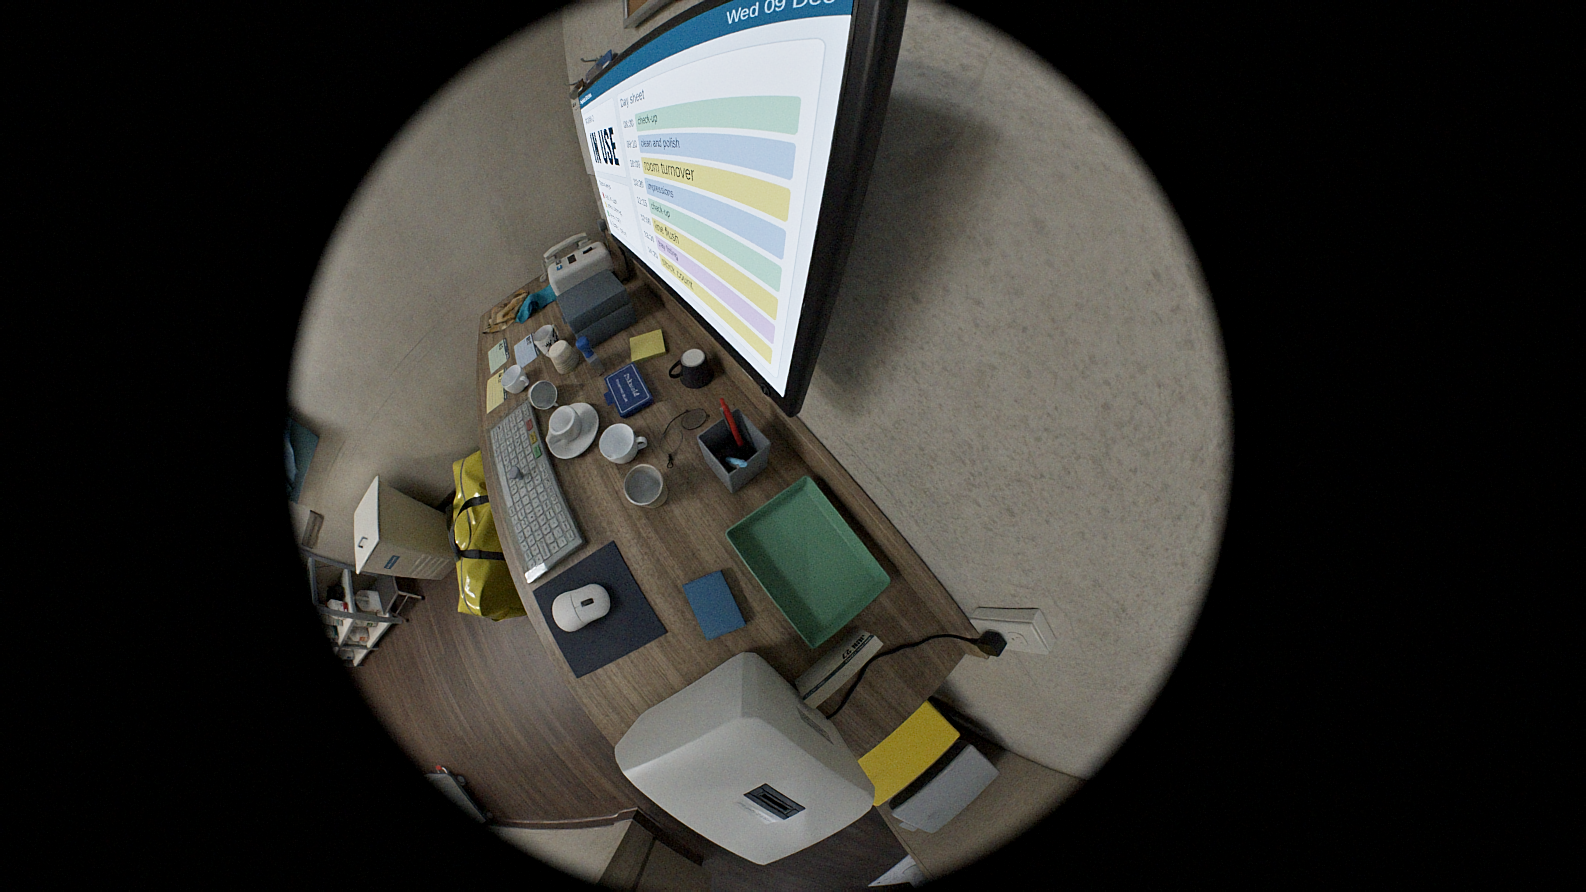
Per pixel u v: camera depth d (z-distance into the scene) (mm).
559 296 517
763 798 112
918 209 125
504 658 745
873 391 272
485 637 768
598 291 517
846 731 276
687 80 71
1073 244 59
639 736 182
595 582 366
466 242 437
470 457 865
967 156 75
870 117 51
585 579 366
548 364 552
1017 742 261
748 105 71
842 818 93
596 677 297
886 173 121
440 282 446
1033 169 51
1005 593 222
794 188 96
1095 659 94
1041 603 172
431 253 352
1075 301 76
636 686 300
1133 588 66
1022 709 230
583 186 598
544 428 480
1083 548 118
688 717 188
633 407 487
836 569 396
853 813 95
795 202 102
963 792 225
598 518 414
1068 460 119
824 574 393
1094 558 108
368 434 408
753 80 58
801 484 446
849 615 344
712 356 557
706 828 86
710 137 102
